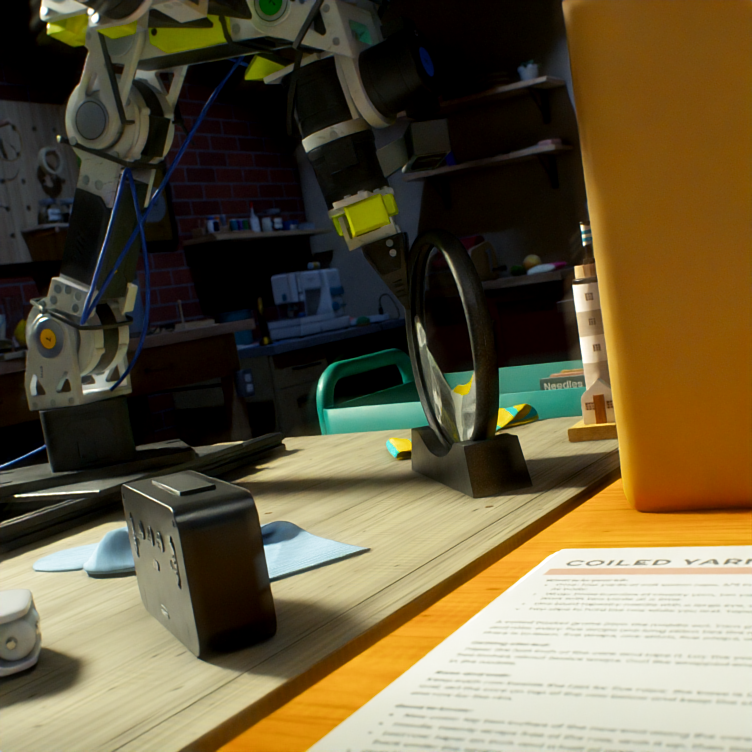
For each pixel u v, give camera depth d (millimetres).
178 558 502
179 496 525
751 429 537
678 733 302
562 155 4979
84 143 939
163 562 536
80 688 491
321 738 343
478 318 762
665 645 371
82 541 844
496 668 374
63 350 989
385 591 574
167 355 3946
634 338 554
